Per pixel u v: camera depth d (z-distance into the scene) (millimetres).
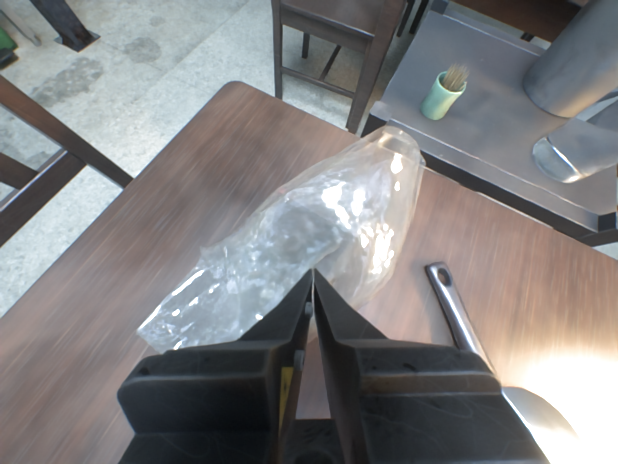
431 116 380
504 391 113
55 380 166
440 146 368
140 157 1051
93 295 186
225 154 242
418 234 234
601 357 211
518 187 356
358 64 1408
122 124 1099
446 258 228
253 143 250
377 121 355
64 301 183
